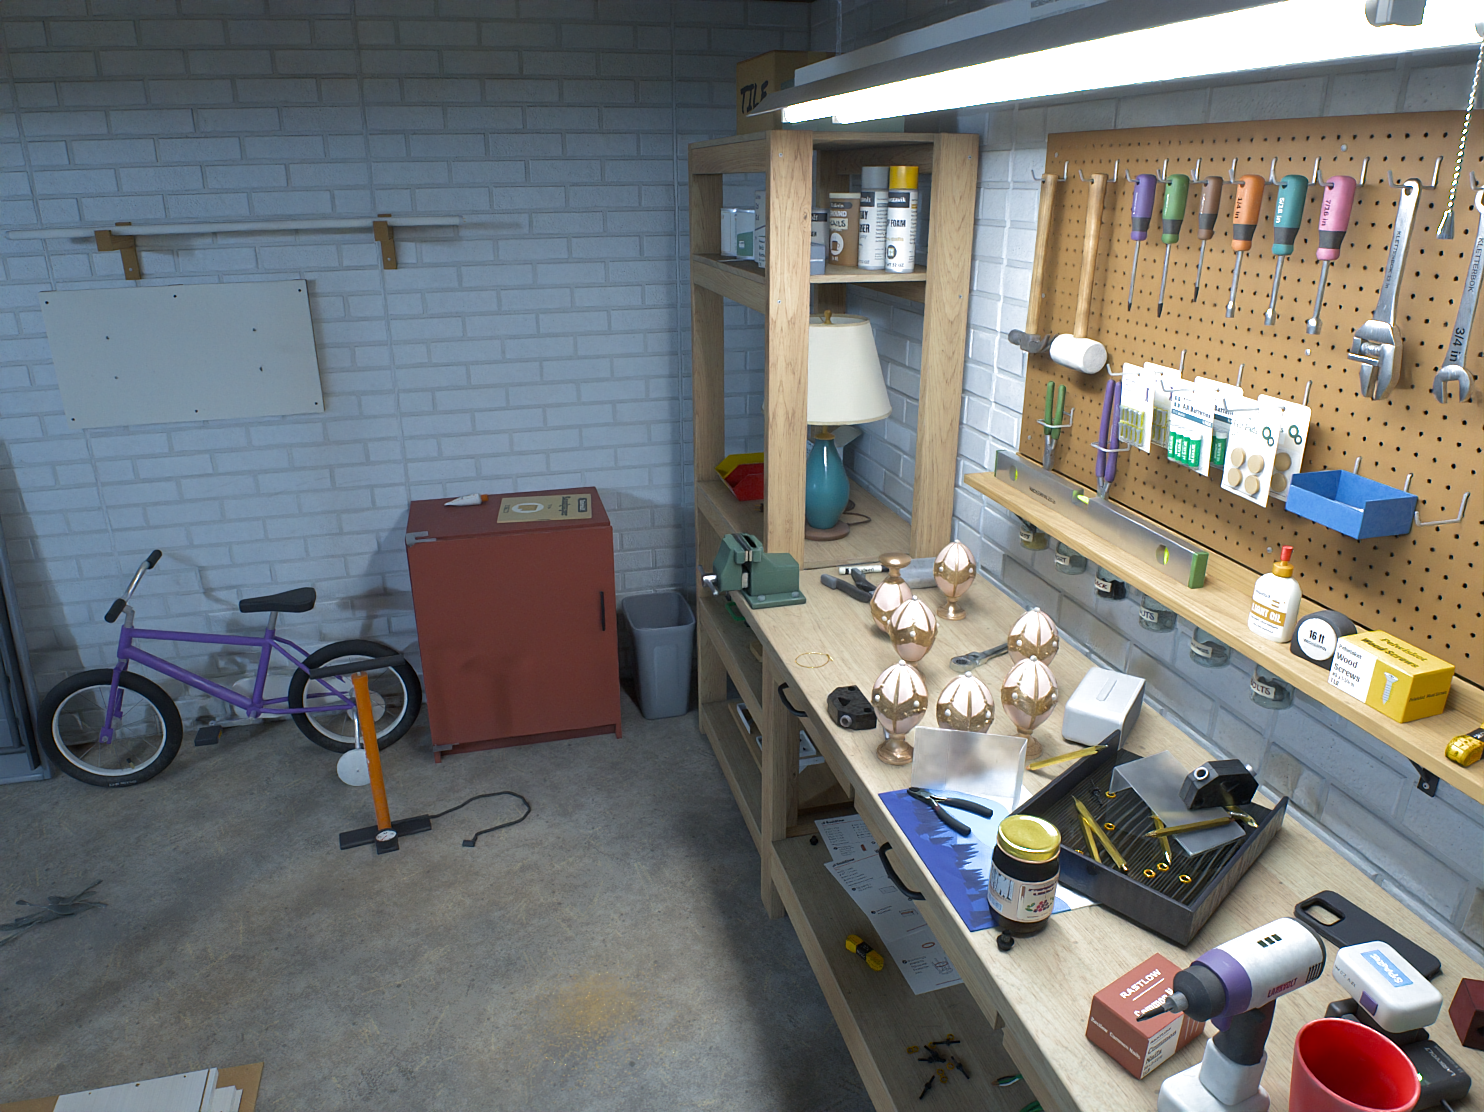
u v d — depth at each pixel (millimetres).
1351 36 675
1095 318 1707
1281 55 742
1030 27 855
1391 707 1087
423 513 3045
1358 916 1159
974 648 1876
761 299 2105
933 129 2276
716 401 2878
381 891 2530
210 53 2610
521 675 3045
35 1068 1979
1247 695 1466
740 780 2805
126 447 2902
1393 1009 934
